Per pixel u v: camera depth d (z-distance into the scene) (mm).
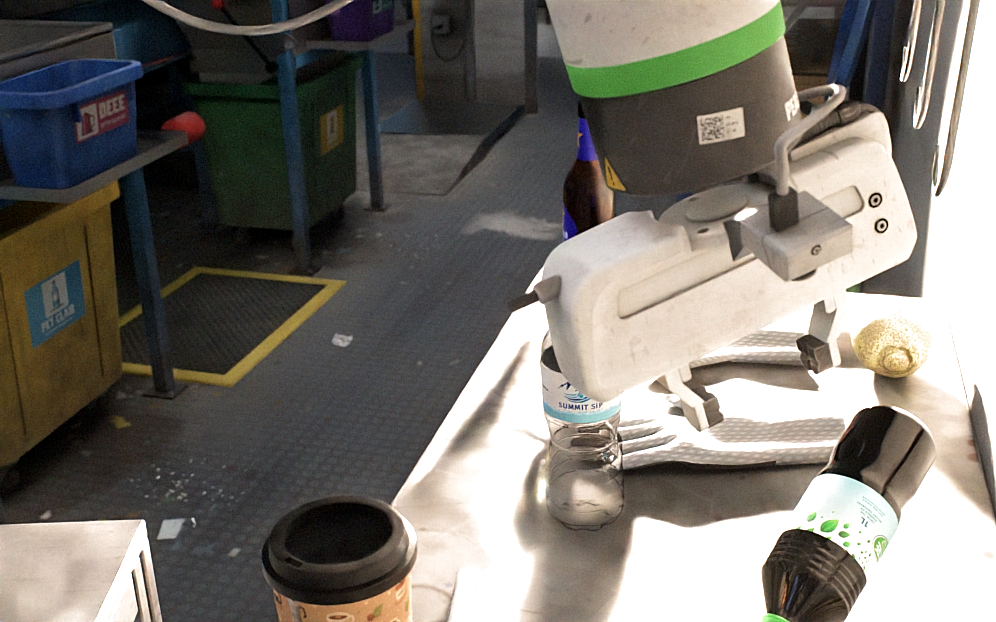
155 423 2842
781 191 478
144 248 2816
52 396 2575
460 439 1002
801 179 557
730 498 906
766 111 505
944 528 863
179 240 4109
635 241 540
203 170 4117
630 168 523
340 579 563
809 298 579
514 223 4210
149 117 4679
